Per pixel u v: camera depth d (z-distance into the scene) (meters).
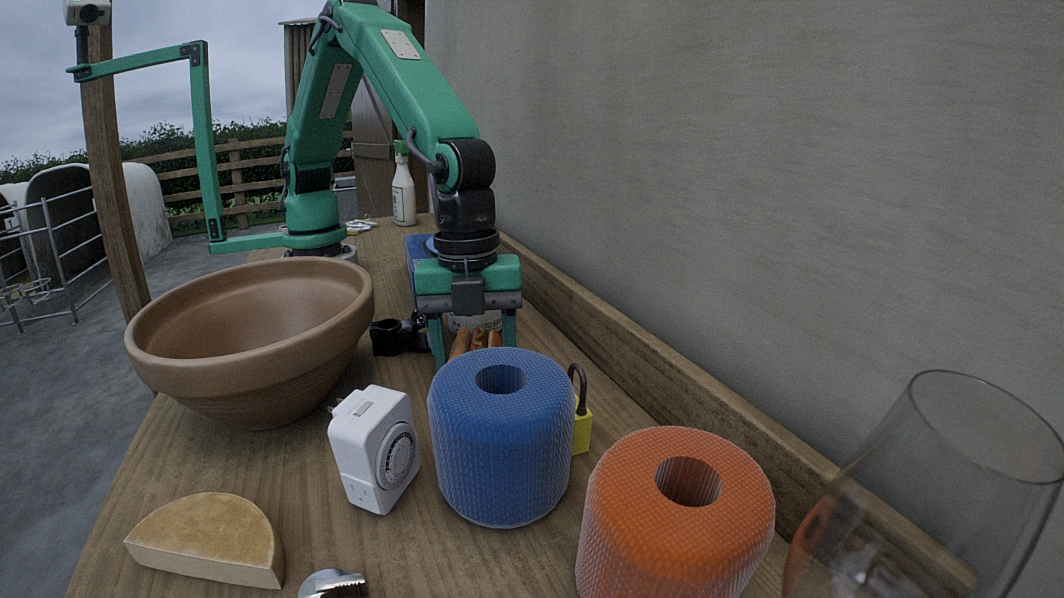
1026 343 0.142
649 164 0.444
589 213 0.576
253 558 0.222
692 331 0.419
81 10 0.424
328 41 0.495
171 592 0.199
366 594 0.235
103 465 1.160
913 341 0.212
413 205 1.207
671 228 0.428
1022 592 0.124
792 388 0.310
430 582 0.254
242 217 4.895
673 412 0.401
